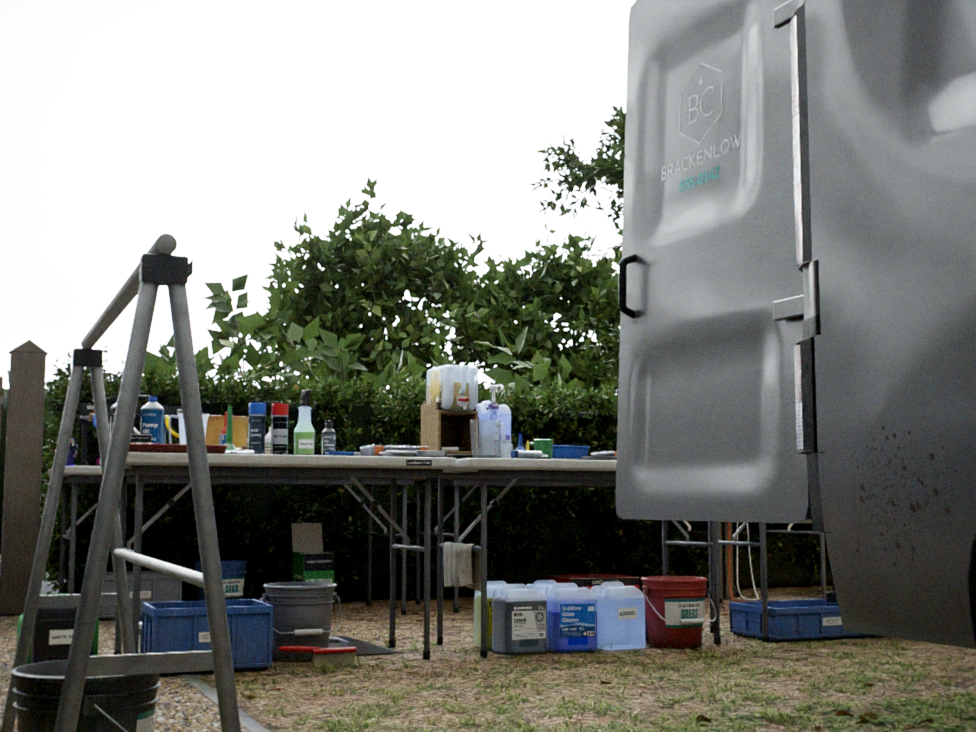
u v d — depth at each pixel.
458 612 6.409
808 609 5.146
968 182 2.080
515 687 3.853
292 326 13.608
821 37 2.453
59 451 2.549
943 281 2.117
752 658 4.576
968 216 2.073
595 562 7.736
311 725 3.208
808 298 2.470
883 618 2.275
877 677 4.037
